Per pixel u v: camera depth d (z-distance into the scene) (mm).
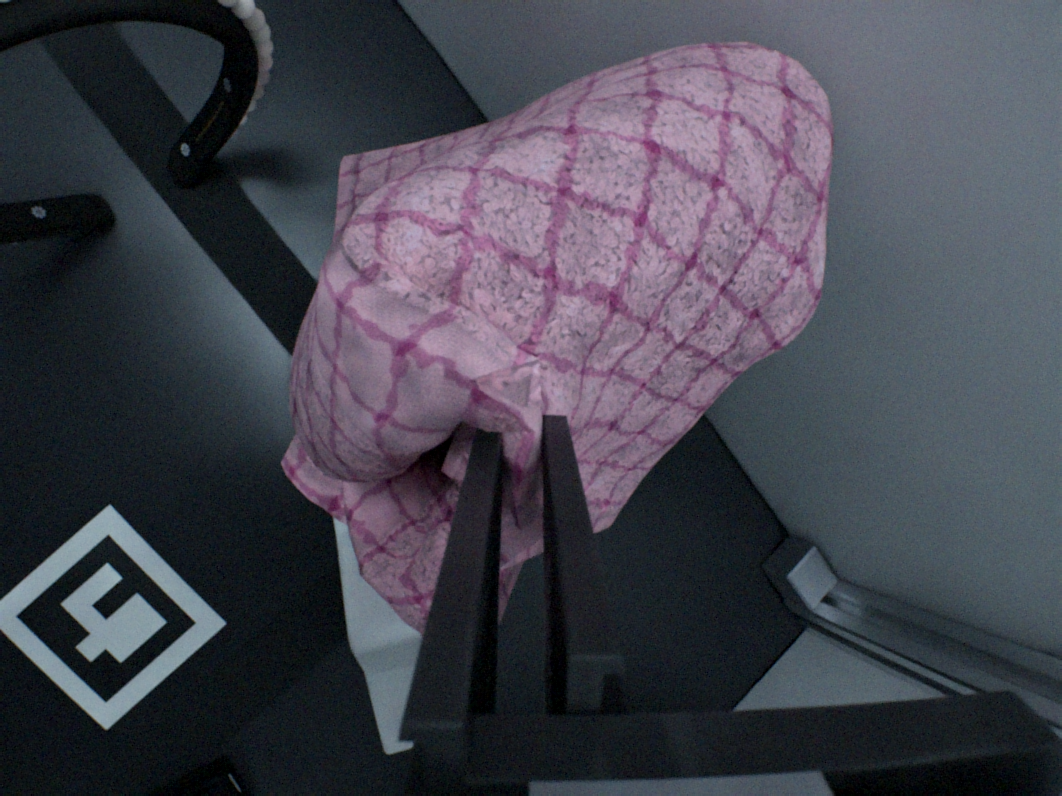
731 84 139
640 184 125
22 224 224
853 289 194
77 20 141
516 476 106
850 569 334
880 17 128
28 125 250
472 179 121
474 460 94
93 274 261
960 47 119
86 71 257
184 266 272
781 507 353
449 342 108
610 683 60
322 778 292
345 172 273
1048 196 124
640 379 165
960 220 147
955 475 212
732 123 135
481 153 130
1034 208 129
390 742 223
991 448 189
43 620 255
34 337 254
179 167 263
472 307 121
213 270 276
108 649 263
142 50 264
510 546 138
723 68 143
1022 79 113
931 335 180
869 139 152
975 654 259
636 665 342
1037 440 171
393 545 180
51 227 235
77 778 258
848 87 147
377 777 300
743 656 363
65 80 254
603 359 146
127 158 264
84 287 260
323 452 167
